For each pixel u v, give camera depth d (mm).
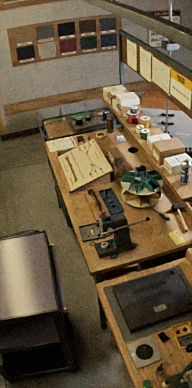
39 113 5446
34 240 2333
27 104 5270
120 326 1954
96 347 2764
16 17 4395
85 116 4198
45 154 5111
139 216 2673
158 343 1848
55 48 4835
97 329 2901
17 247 2290
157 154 2426
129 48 2961
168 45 2341
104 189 2954
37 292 2002
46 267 2147
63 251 3636
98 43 4971
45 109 5433
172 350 1804
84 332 2885
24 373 2404
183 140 4565
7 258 2219
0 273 2124
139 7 4769
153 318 1932
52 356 2522
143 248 2420
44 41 4726
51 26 4606
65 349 2214
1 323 1873
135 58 2894
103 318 2769
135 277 2231
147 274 2242
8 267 2160
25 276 2099
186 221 2594
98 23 4768
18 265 2169
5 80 4940
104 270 2315
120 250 2383
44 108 5417
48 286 2033
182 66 2147
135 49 2836
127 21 4871
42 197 4345
